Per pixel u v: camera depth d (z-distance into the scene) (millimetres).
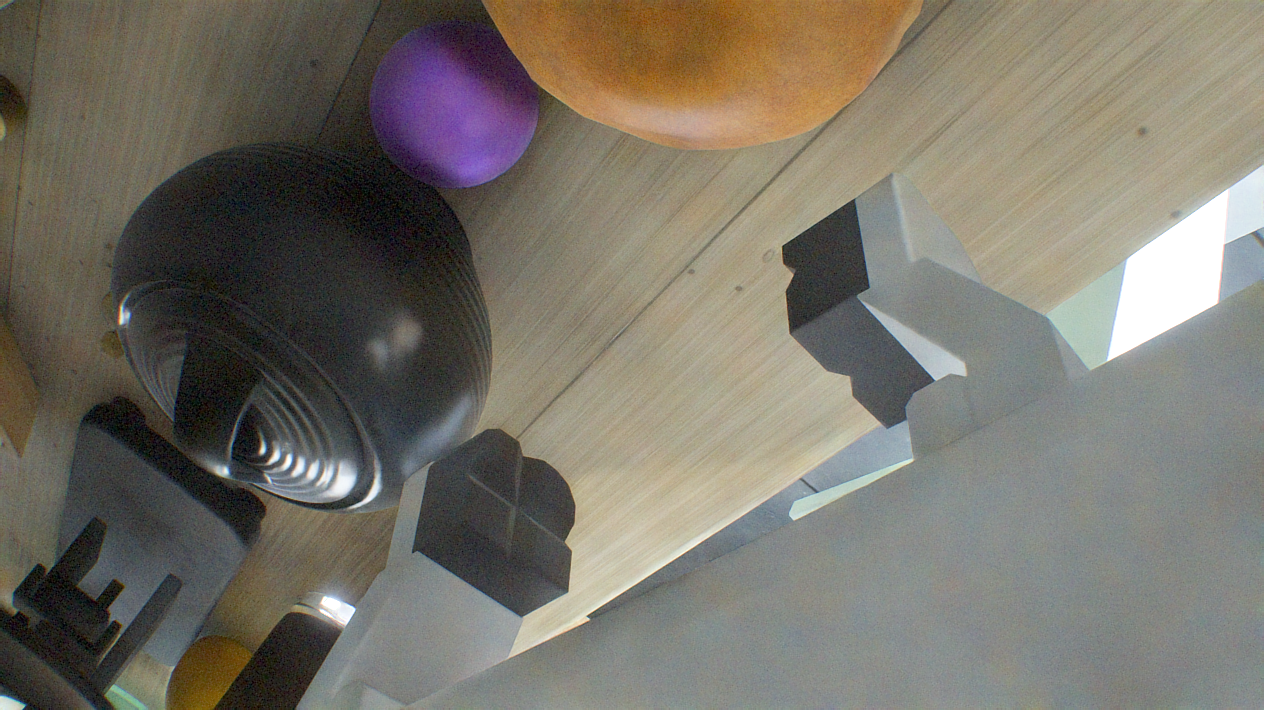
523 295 371
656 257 336
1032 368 90
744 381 357
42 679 485
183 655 685
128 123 394
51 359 548
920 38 256
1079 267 279
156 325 304
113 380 533
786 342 338
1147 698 60
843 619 78
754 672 80
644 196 322
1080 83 247
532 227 348
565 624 510
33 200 456
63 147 421
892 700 71
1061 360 88
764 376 352
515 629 150
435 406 308
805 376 345
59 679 470
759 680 80
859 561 80
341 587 581
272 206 289
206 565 575
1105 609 65
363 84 336
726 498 400
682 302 344
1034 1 239
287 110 356
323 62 336
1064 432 74
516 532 147
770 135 253
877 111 274
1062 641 65
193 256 288
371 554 541
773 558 86
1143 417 70
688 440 387
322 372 297
